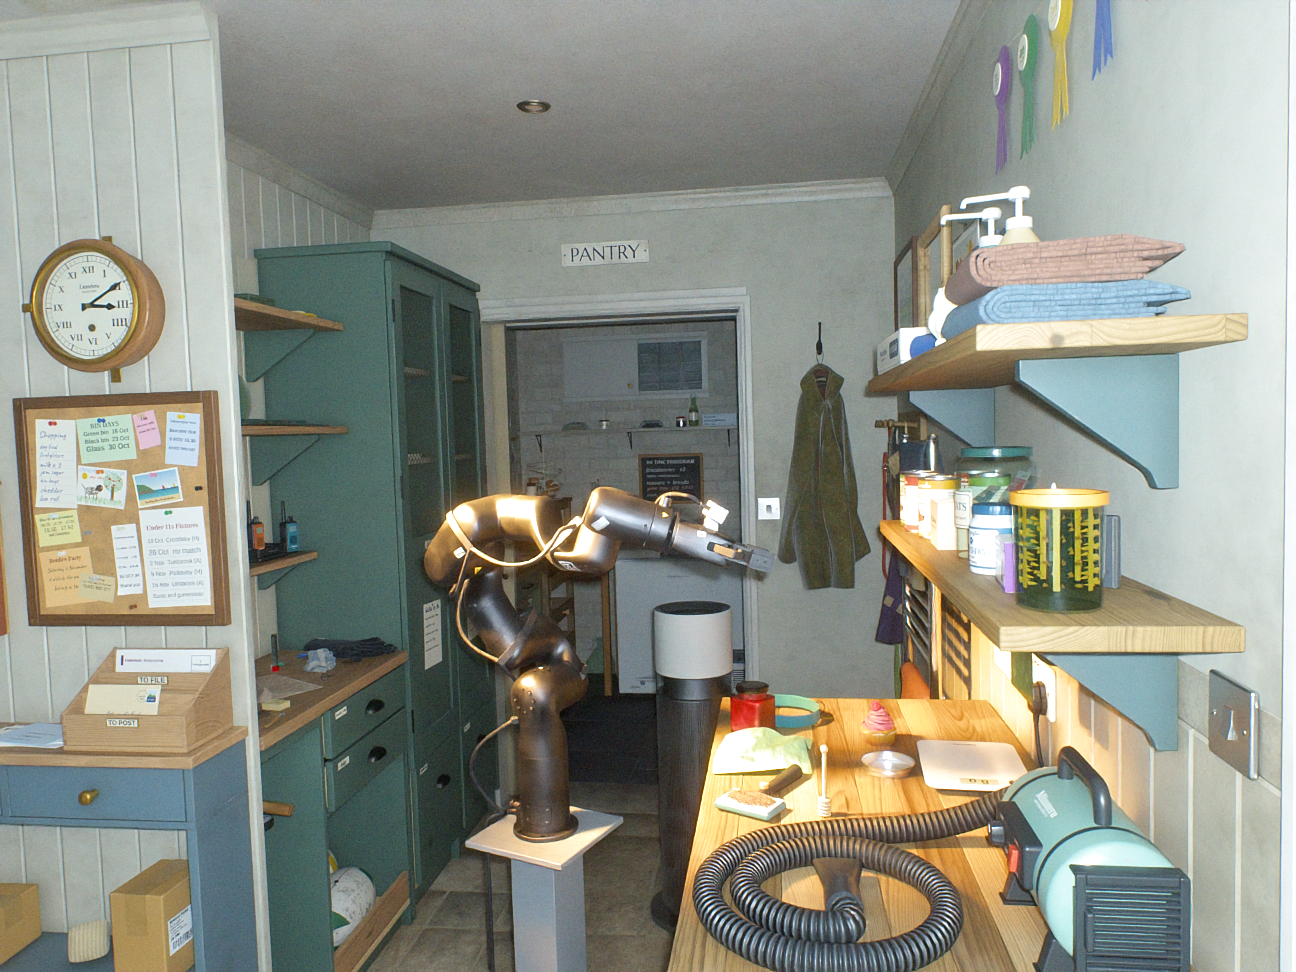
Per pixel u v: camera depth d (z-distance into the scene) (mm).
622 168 3077
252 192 2779
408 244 3573
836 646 3444
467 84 2304
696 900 1115
